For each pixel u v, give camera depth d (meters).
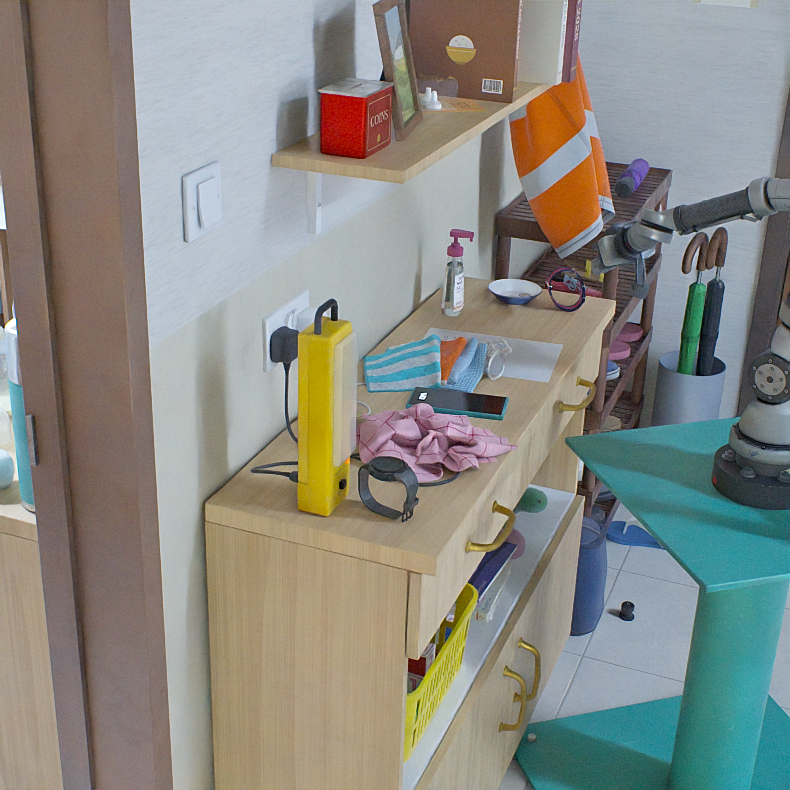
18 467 1.771
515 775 2.539
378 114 1.760
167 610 1.721
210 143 1.597
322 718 1.820
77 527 1.633
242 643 1.822
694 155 3.319
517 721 2.475
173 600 1.732
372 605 1.705
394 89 1.814
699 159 3.318
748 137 3.250
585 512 3.074
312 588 1.733
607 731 2.651
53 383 1.537
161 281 1.546
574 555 2.743
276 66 1.728
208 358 1.698
